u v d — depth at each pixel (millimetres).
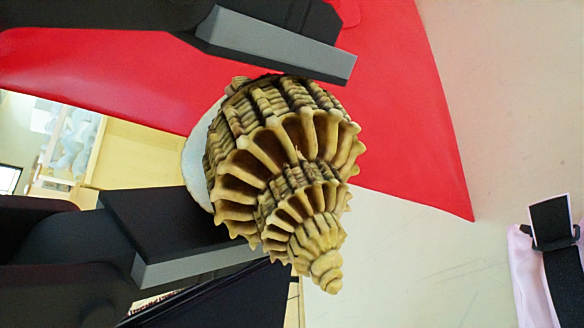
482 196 379
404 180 339
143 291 72
